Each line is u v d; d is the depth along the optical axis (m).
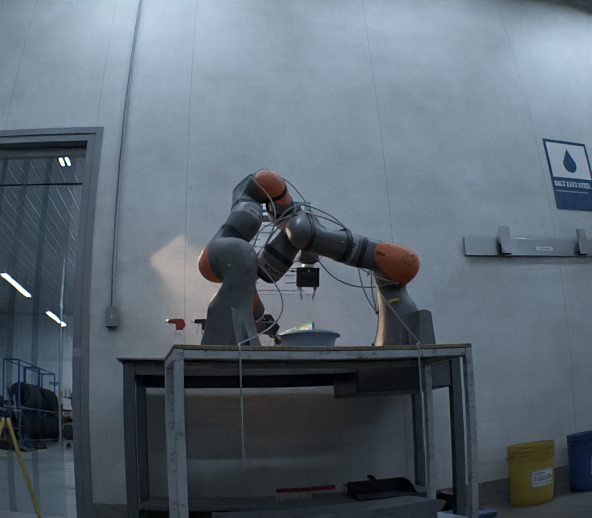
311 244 2.312
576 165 3.923
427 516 2.071
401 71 3.915
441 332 3.392
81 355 3.053
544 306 3.543
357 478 3.071
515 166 3.825
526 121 3.965
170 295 3.234
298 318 3.298
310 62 3.825
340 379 2.894
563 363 3.446
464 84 3.970
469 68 4.027
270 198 2.436
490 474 3.169
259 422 3.096
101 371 3.052
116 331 3.129
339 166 3.616
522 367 3.398
